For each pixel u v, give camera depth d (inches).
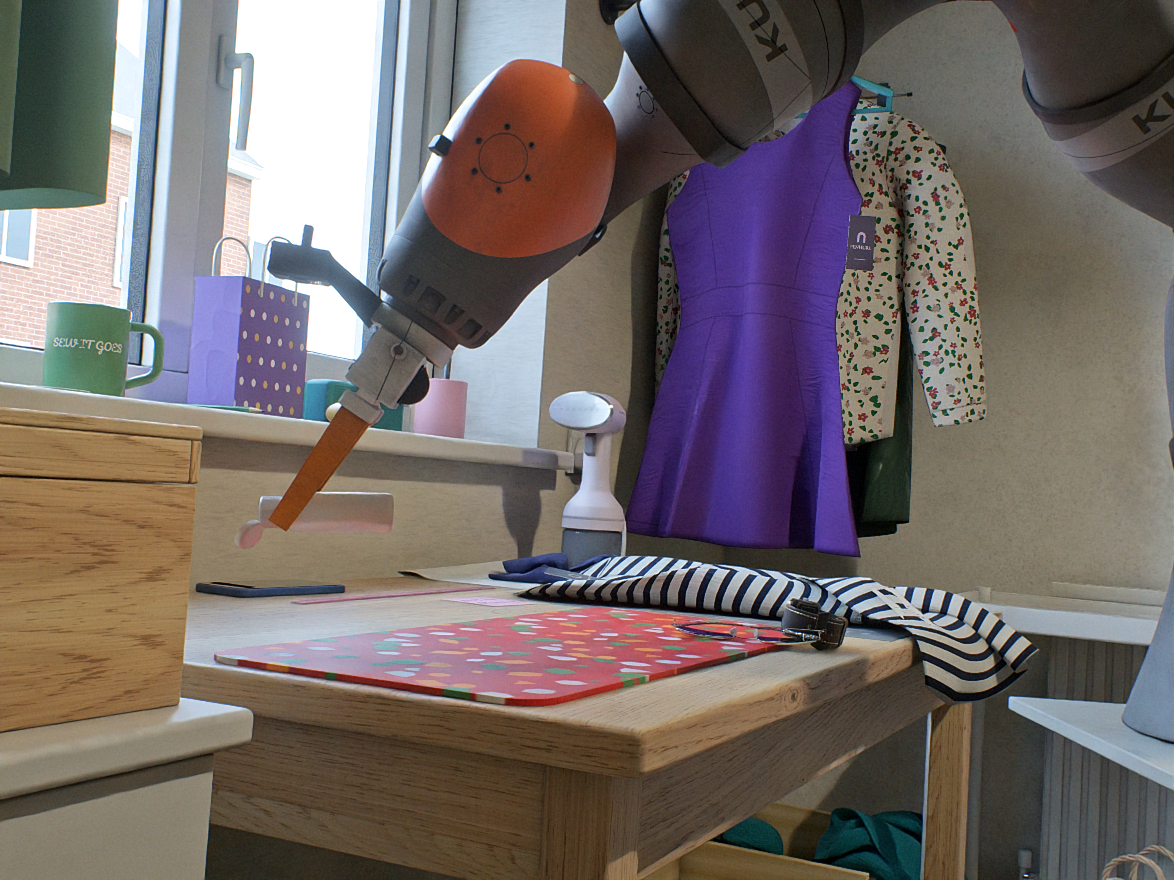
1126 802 96.17
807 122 86.10
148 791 27.01
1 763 23.31
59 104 40.99
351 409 35.44
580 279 87.07
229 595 50.65
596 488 76.12
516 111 35.08
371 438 63.81
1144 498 99.39
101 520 26.91
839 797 108.31
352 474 65.45
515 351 83.78
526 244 35.67
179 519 28.77
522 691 30.35
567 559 68.94
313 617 44.93
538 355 82.99
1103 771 97.09
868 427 89.86
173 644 28.76
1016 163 105.20
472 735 29.05
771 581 55.51
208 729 27.90
